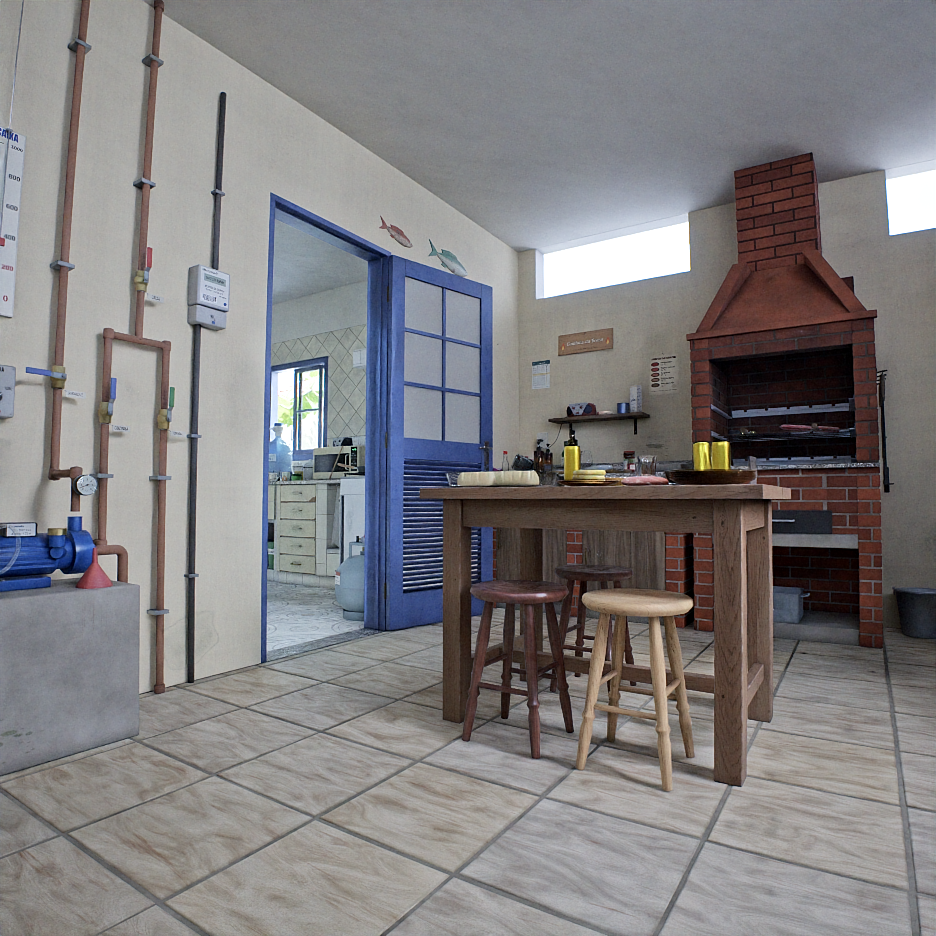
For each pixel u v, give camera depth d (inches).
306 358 239.13
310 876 45.18
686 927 39.32
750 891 42.92
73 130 79.30
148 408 90.28
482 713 81.61
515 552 158.79
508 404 181.53
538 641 96.22
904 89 108.24
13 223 74.62
